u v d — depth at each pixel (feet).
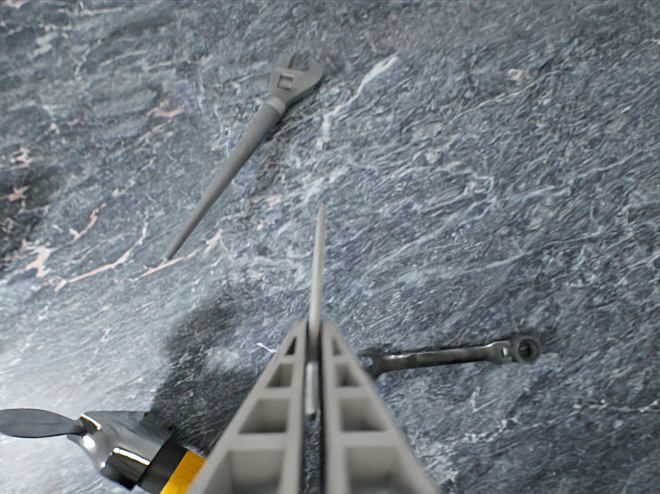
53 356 0.958
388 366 0.993
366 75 1.116
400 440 0.205
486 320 1.050
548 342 1.054
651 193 1.134
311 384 0.350
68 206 1.007
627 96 1.170
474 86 1.137
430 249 1.064
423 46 1.141
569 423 1.030
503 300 1.060
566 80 1.162
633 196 1.129
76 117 1.039
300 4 1.130
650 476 1.028
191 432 0.959
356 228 1.056
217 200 1.038
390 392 1.007
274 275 1.023
